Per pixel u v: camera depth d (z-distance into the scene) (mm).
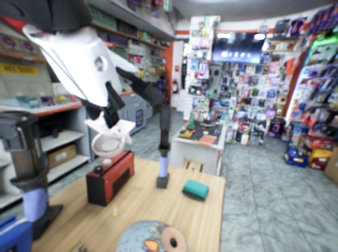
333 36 3691
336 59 3335
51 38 234
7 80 2030
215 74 6453
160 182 713
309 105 4107
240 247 1489
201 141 1936
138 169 843
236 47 3582
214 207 645
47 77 2309
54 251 498
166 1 2649
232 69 4907
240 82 4935
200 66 3997
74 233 531
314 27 3356
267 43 4382
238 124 3498
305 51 4089
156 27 3504
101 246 496
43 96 1857
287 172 2623
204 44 3852
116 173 645
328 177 2615
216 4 3105
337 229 1847
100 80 266
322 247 1649
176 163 2074
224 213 1796
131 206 625
